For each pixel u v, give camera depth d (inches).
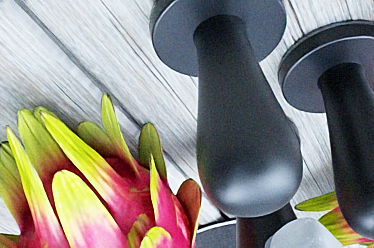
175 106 12.06
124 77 11.11
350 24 10.66
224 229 16.34
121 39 10.29
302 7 10.29
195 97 11.91
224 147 7.96
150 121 12.35
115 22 9.95
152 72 11.11
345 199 9.74
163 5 9.37
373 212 9.35
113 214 11.07
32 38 9.99
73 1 9.45
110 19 9.88
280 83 11.47
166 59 10.26
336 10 10.47
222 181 7.93
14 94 11.07
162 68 11.06
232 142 7.94
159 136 12.84
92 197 10.17
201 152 8.30
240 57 9.01
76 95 11.35
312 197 16.25
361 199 9.45
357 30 10.57
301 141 13.83
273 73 11.65
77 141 10.45
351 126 10.19
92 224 10.44
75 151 10.32
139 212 11.29
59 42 10.52
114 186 11.03
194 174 14.35
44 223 10.80
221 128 8.14
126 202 11.22
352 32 10.54
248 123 8.04
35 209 10.68
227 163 7.88
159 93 11.64
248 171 7.79
